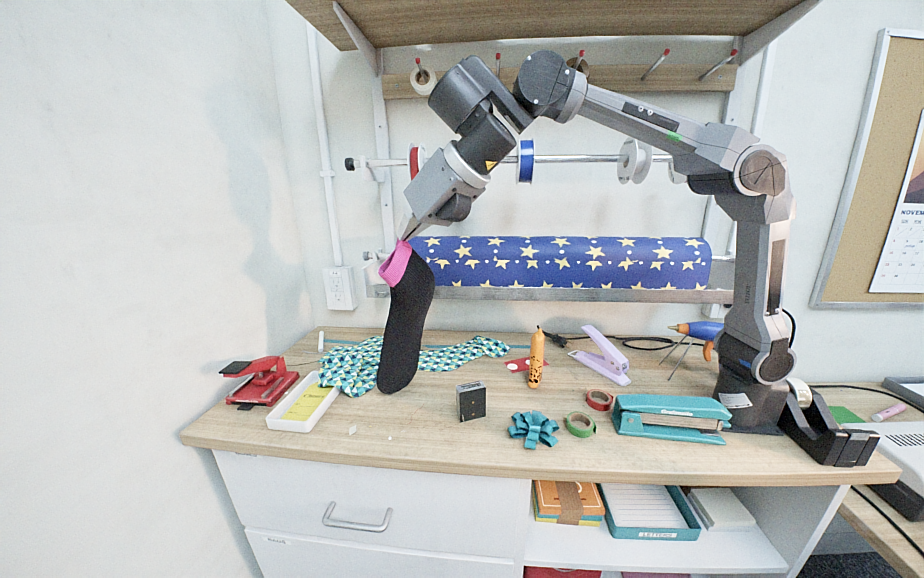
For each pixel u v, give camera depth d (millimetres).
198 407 492
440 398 523
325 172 700
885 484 422
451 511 448
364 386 545
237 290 577
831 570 868
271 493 479
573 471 382
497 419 471
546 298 562
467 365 625
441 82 308
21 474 276
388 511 452
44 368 301
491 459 398
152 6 396
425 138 671
